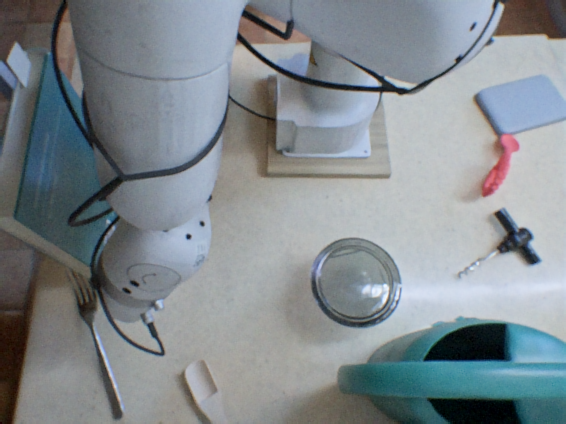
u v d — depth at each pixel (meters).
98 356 0.491
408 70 0.210
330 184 0.597
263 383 0.492
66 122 0.422
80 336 0.509
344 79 0.478
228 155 0.613
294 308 0.527
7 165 0.347
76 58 0.680
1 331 1.369
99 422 0.472
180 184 0.243
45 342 0.505
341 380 0.368
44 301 0.525
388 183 0.600
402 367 0.308
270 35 1.900
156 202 0.248
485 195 0.564
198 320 0.519
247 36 1.896
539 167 0.615
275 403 0.483
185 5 0.161
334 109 0.530
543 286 0.544
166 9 0.160
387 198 0.590
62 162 0.408
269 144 0.604
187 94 0.196
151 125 0.205
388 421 0.478
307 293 0.535
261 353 0.505
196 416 0.477
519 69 0.688
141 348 0.367
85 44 0.180
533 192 0.598
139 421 0.473
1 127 1.683
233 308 0.525
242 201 0.584
